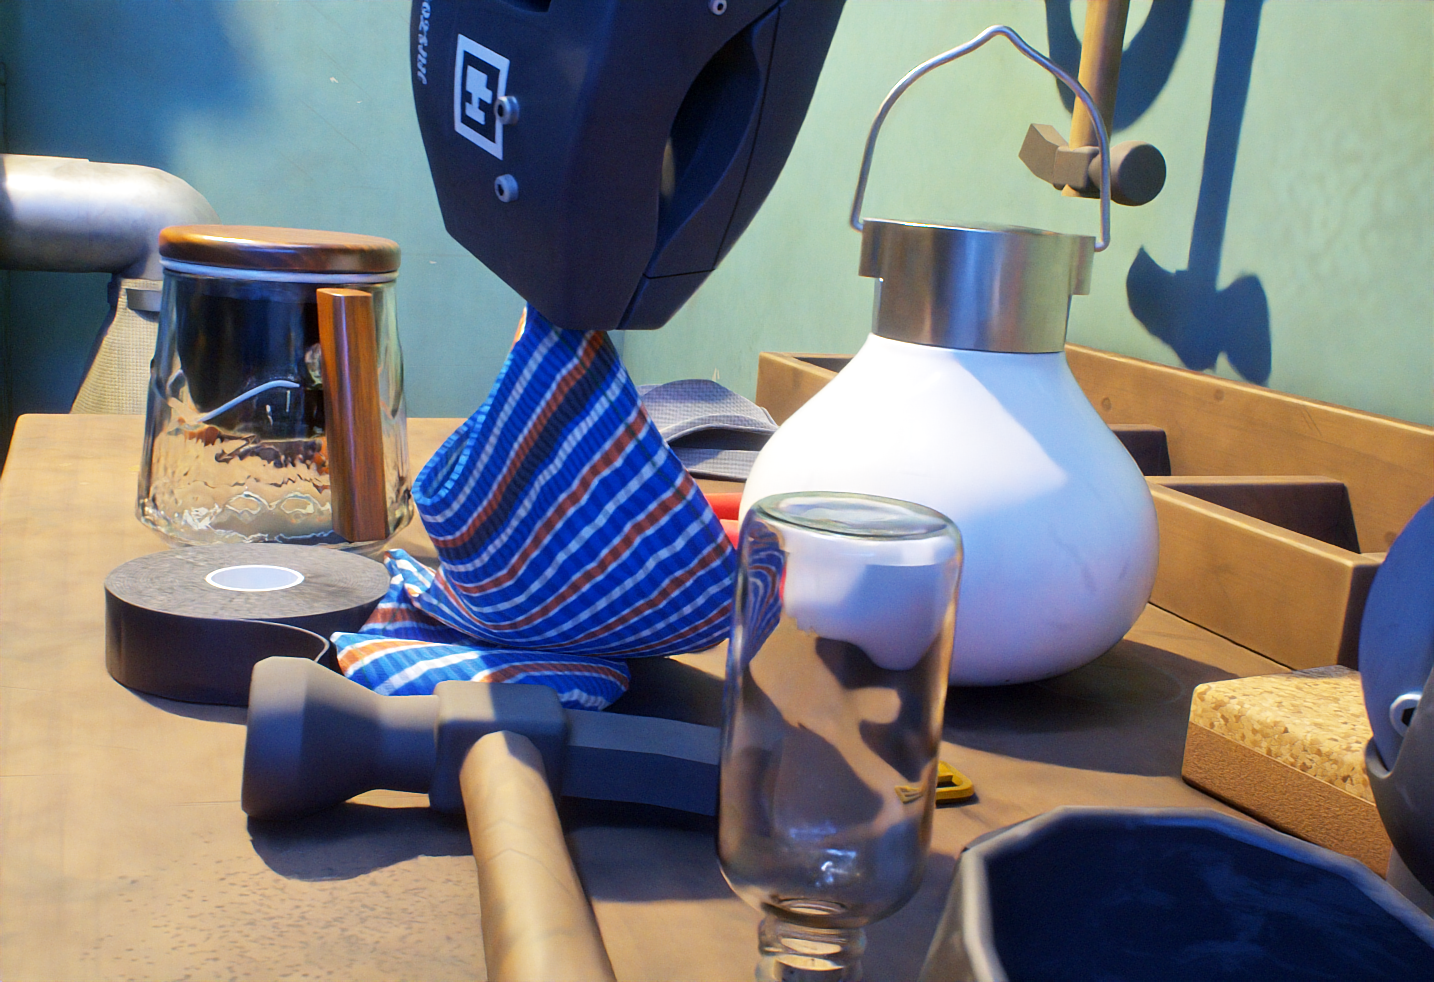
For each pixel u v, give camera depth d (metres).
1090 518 0.455
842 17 1.158
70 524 0.607
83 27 1.392
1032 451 0.458
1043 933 0.184
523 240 0.357
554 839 0.309
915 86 1.055
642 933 0.321
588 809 0.380
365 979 0.295
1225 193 0.765
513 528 0.388
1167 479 0.639
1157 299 0.814
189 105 1.439
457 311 1.575
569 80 0.323
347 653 0.396
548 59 0.328
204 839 0.348
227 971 0.294
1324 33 0.702
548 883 0.286
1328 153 0.700
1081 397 0.486
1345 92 0.690
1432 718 0.200
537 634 0.424
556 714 0.364
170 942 0.303
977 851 0.164
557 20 0.325
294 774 0.343
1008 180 0.947
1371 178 0.677
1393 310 0.666
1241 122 0.753
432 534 0.372
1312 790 0.388
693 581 0.435
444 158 0.377
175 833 0.350
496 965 0.268
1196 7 0.784
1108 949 0.187
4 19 1.367
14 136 1.391
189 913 0.315
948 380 0.468
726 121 0.355
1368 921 0.171
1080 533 0.452
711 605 0.446
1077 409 0.478
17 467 0.697
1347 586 0.515
